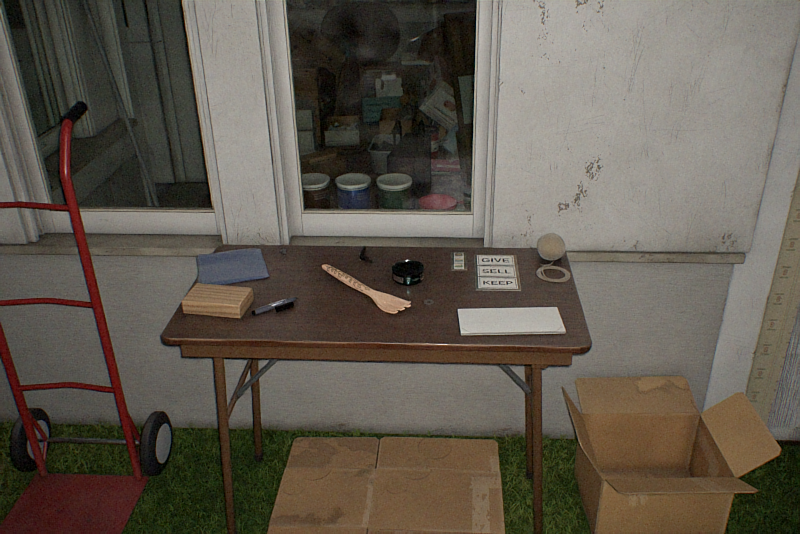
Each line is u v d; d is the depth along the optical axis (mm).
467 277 1980
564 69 1933
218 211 2211
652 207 2091
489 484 2310
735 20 1850
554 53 1916
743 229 2103
